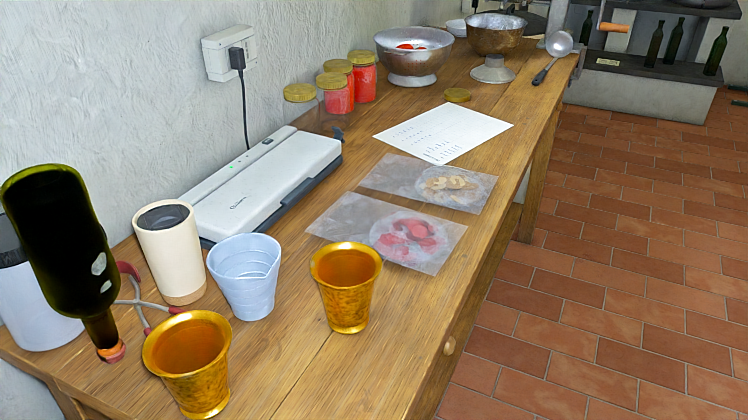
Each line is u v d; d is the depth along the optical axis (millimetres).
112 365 705
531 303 2001
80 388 675
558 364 1762
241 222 877
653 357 1785
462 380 1710
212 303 801
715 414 1605
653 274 2136
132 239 935
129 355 719
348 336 746
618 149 3036
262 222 939
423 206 1019
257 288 723
